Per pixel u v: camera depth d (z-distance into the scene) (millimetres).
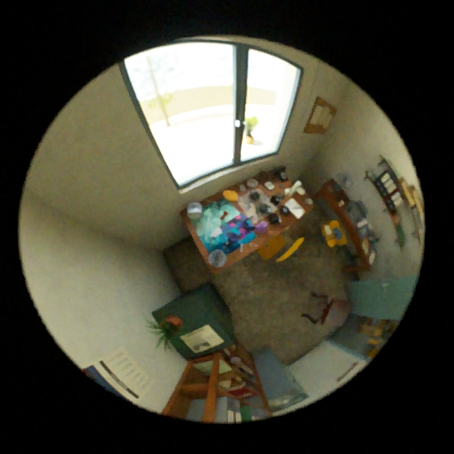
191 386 208
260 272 1587
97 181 382
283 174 1179
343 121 489
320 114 533
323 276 1465
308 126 718
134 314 542
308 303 1334
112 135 257
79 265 327
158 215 1001
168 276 1471
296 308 1333
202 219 1086
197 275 1607
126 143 346
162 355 419
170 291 1261
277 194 1163
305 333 1117
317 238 1711
